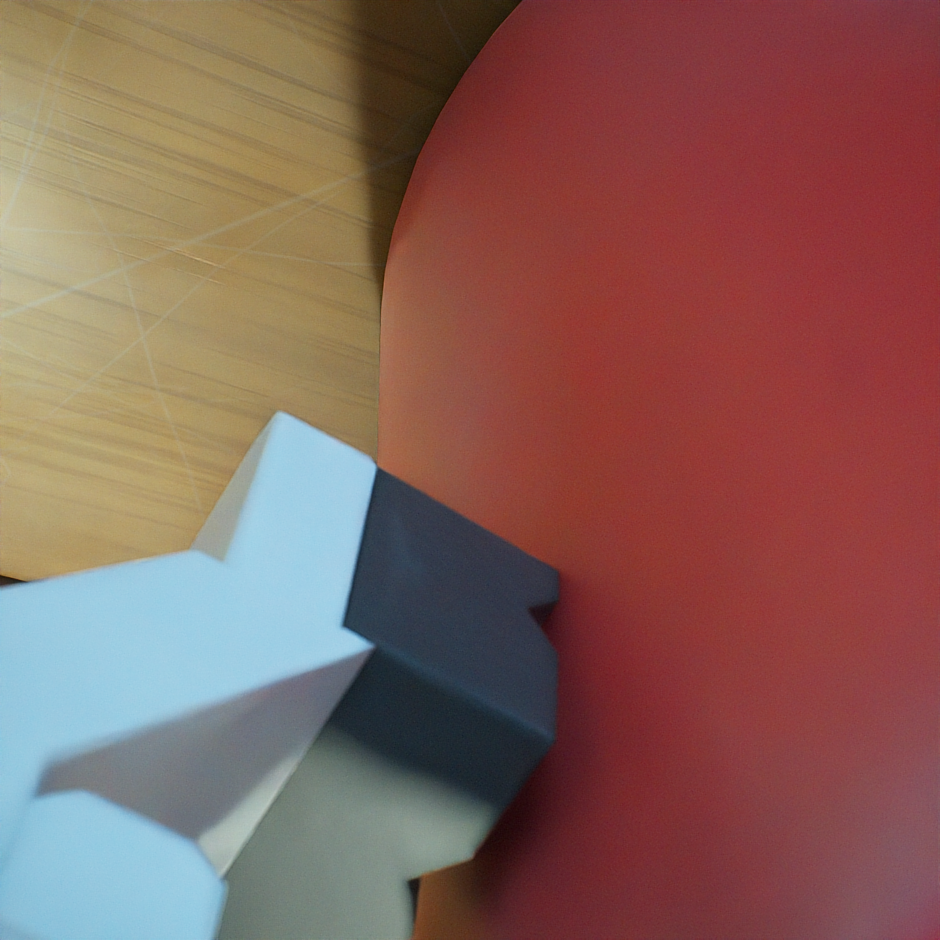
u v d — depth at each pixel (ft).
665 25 0.371
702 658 0.233
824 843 0.199
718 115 0.325
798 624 0.222
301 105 0.461
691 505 0.255
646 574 0.254
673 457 0.266
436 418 0.364
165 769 0.195
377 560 0.244
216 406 0.510
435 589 0.246
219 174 0.468
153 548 0.535
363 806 0.237
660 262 0.305
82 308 0.482
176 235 0.475
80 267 0.475
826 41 0.322
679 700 0.233
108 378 0.497
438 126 0.455
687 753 0.226
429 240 0.421
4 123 0.447
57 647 0.185
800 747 0.210
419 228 0.436
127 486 0.519
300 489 0.247
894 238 0.263
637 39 0.376
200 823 0.218
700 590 0.242
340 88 0.461
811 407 0.247
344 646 0.221
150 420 0.508
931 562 0.212
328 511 0.247
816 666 0.215
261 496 0.240
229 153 0.465
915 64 0.299
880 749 0.200
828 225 0.276
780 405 0.253
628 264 0.313
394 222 0.487
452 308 0.381
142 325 0.489
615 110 0.359
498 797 0.236
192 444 0.516
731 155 0.312
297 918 0.246
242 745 0.211
